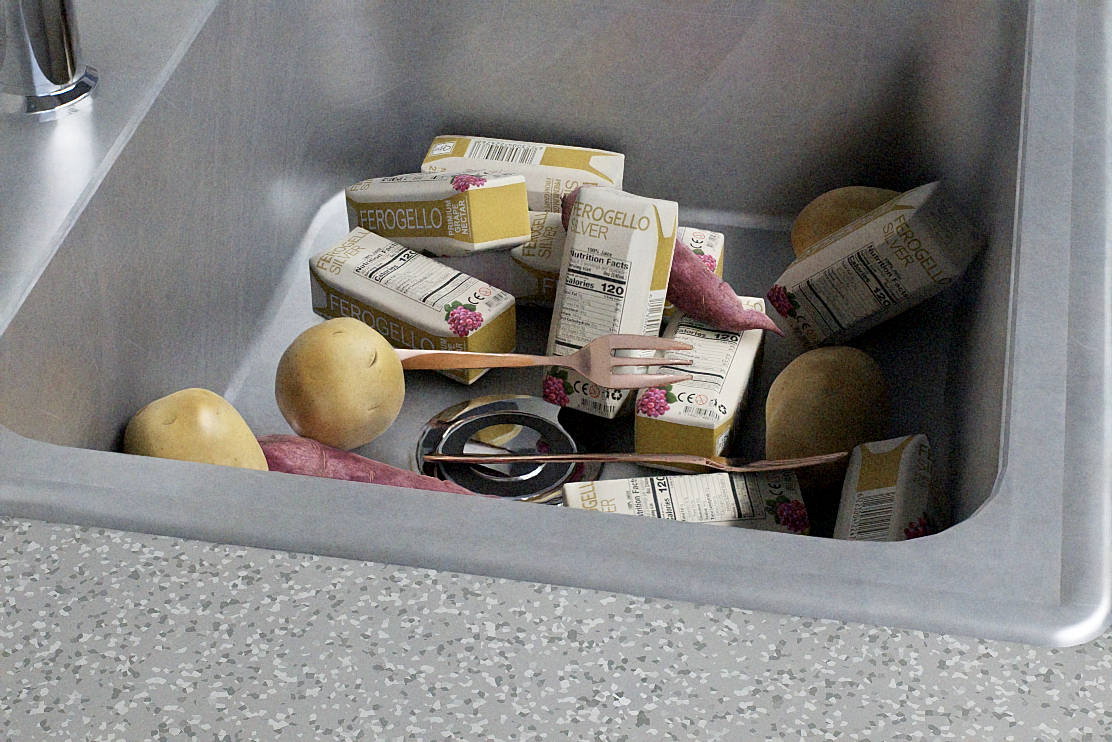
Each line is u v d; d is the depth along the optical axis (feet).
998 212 3.436
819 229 3.814
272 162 3.872
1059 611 2.454
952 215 3.591
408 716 2.351
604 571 2.506
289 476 2.644
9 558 2.544
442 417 3.644
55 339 3.042
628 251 3.509
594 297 3.541
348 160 4.133
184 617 2.468
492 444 3.579
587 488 3.311
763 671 2.402
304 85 3.996
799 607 2.468
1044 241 3.023
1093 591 2.479
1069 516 2.582
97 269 3.167
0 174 3.159
